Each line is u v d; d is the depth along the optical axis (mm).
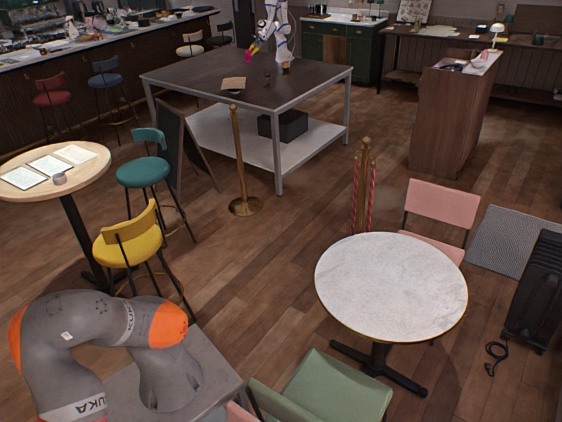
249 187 4020
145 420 1449
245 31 7311
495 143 4502
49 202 3979
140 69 5651
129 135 5147
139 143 4945
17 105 4523
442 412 2145
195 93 3851
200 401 1496
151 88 5889
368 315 1758
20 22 5946
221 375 1577
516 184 3831
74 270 3173
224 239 3388
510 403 2166
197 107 5775
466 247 3164
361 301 1823
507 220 3398
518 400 2177
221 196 3914
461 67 3559
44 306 907
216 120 4810
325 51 6227
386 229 3390
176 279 2650
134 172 2847
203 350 1672
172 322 1270
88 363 2492
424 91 3656
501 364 2351
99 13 6950
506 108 5245
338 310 1788
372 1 5740
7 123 4500
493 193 3731
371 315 1757
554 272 2100
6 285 3076
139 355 1370
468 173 4029
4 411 2269
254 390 1455
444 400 2197
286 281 2966
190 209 3764
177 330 1286
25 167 2376
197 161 3913
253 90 3717
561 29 4691
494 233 3273
